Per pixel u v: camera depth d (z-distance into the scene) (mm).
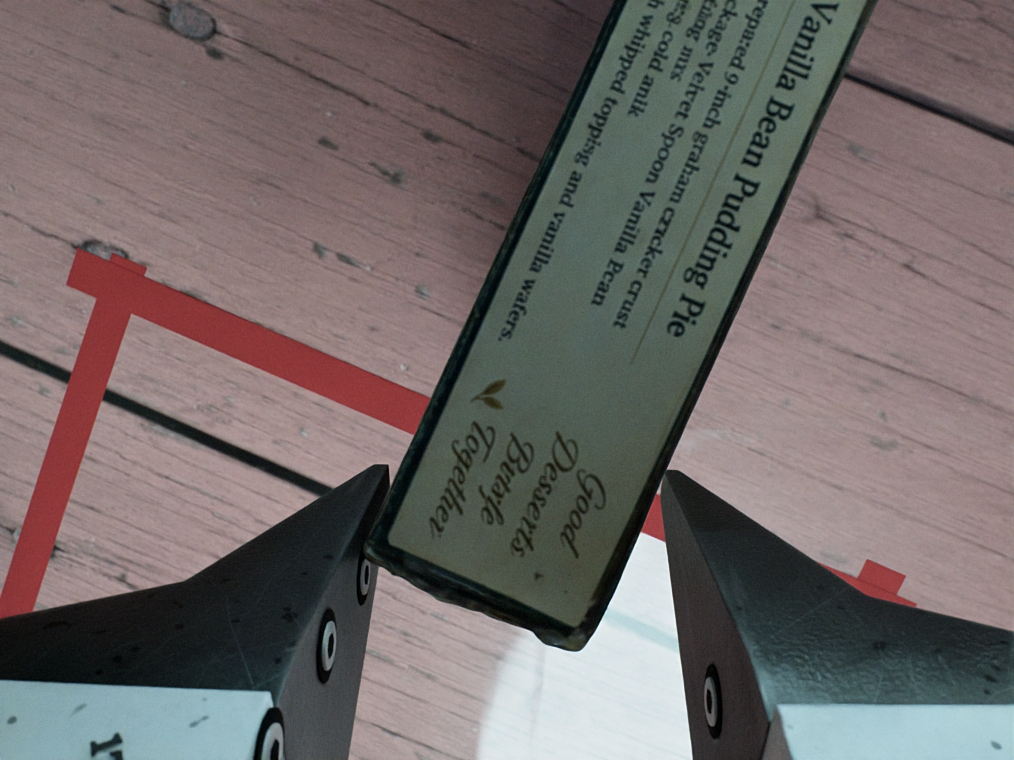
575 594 111
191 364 261
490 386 110
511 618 112
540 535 111
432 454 110
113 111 255
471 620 260
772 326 240
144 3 250
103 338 263
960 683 76
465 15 240
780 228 237
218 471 264
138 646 80
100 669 77
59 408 268
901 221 233
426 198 247
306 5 245
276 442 261
